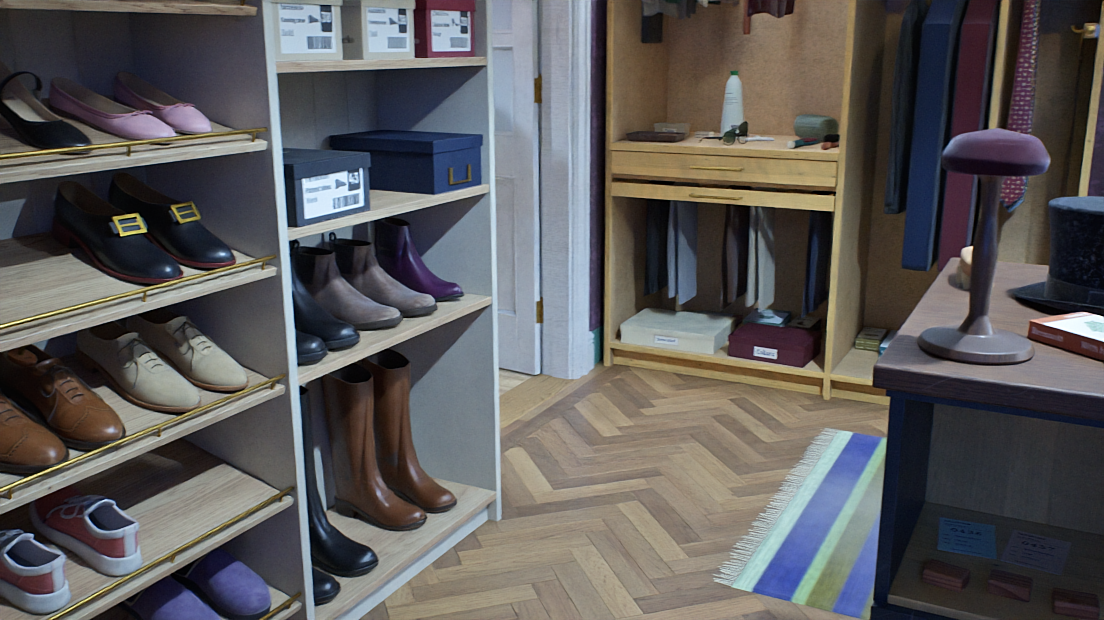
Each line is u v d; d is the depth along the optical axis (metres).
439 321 2.421
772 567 2.526
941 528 1.464
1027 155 1.143
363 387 2.515
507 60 3.758
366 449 2.553
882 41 3.854
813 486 2.987
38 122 1.554
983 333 1.230
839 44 3.973
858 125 3.640
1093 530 1.450
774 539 2.669
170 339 1.937
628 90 3.980
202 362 1.908
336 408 2.522
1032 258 3.825
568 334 3.904
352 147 2.453
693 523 2.770
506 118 3.816
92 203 1.840
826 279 3.999
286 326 1.945
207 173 1.949
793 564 2.541
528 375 4.007
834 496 2.921
